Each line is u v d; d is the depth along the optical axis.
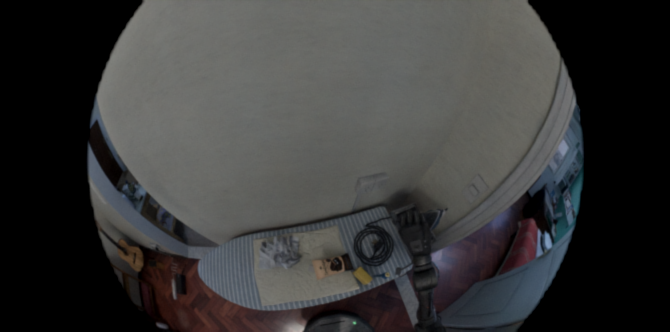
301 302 0.386
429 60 0.265
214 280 0.360
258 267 0.460
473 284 0.823
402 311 0.816
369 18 0.183
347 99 0.298
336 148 0.392
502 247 1.032
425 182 0.716
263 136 0.300
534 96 0.121
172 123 0.186
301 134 0.328
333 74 0.252
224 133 0.260
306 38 0.191
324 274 0.423
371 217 0.677
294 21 0.164
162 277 0.499
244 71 0.196
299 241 0.570
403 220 0.427
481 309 0.323
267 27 0.158
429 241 0.348
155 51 0.072
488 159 0.355
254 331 0.573
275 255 0.501
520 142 0.215
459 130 0.472
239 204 0.443
